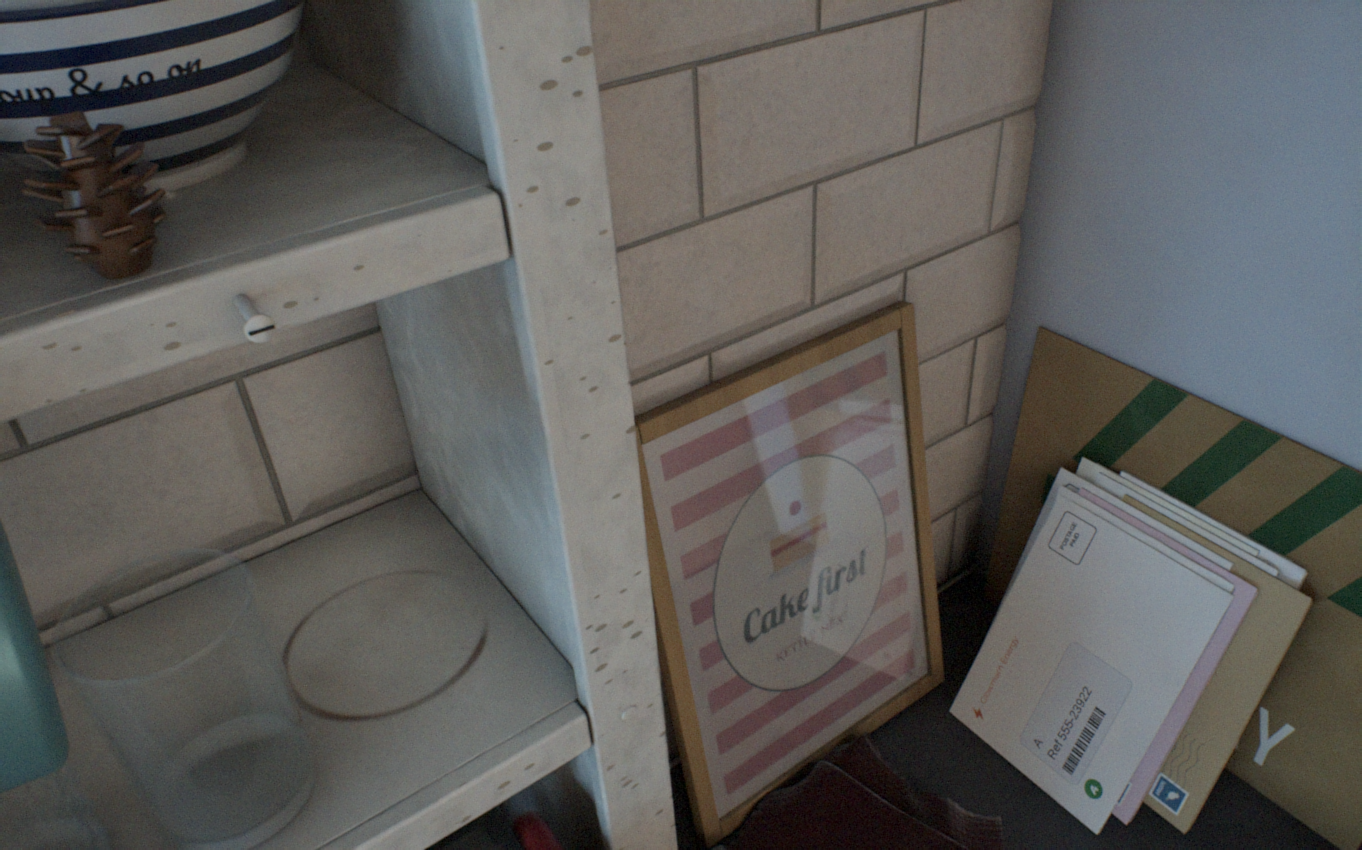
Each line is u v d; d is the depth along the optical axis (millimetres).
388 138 380
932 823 836
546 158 334
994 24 758
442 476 570
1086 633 865
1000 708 915
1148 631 829
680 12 592
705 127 641
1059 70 804
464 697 483
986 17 749
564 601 442
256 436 552
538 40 316
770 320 753
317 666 504
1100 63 773
